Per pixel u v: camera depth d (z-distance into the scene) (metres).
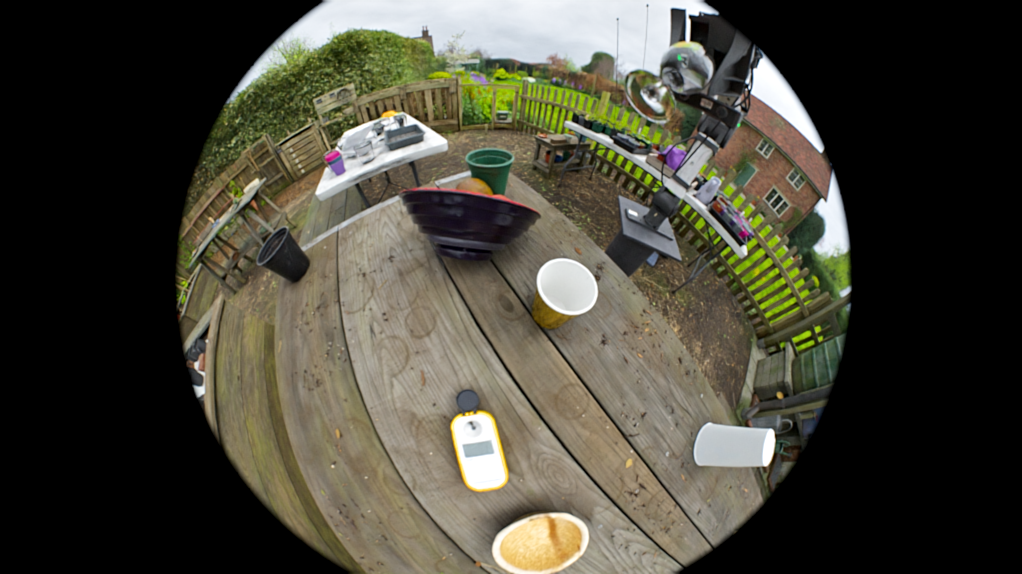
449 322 0.276
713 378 0.911
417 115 2.526
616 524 0.110
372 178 1.923
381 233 0.362
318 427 0.148
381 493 0.121
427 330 0.266
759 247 0.934
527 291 0.316
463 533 0.106
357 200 1.655
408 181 1.855
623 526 0.105
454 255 0.256
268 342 0.620
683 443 0.175
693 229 1.575
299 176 2.123
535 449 0.190
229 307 0.348
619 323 0.296
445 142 0.810
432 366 0.239
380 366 0.226
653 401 0.223
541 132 2.719
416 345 0.252
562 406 0.224
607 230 1.630
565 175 2.134
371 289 0.290
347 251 0.329
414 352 0.246
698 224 2.073
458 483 0.154
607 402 0.226
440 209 0.192
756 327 1.120
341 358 0.219
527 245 0.370
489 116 3.149
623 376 0.248
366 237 0.353
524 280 0.327
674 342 0.280
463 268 0.330
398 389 0.214
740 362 0.960
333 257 0.318
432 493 0.139
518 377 0.243
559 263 0.241
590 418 0.214
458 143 2.543
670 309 1.235
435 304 0.289
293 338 0.212
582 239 0.394
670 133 8.784
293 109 1.507
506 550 0.086
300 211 1.565
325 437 0.144
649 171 0.999
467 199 0.183
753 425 0.559
